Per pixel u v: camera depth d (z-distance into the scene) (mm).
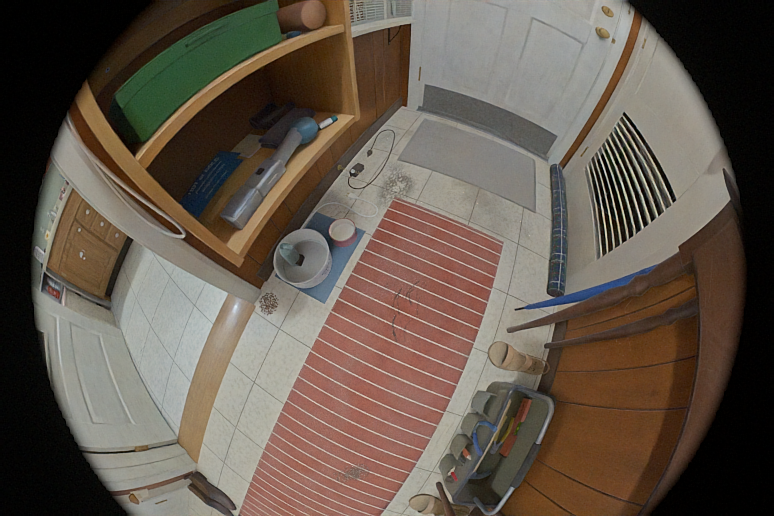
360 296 743
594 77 423
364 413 604
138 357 601
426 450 558
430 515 443
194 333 682
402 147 1017
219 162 331
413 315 719
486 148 1025
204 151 323
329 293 751
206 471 443
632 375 250
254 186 301
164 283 761
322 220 858
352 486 498
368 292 747
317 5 158
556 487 249
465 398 621
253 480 468
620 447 164
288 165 354
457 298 738
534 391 477
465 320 710
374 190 911
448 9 498
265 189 317
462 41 650
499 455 524
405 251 801
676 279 187
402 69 932
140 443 243
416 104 1131
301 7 145
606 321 430
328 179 878
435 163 966
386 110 1042
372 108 916
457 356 668
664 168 218
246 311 720
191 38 64
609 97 447
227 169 345
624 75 261
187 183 319
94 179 91
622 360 306
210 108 275
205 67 111
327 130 390
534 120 860
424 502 463
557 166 927
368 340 690
